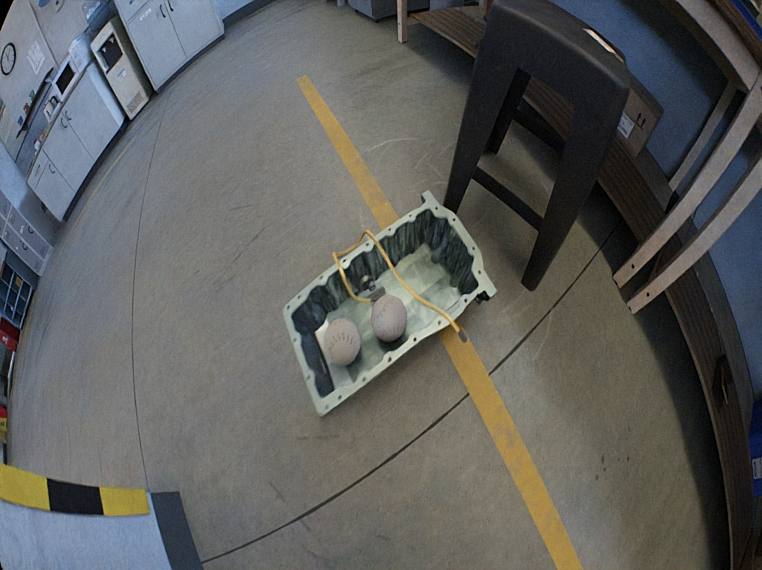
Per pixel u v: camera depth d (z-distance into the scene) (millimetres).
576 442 495
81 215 1059
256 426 545
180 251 742
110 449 478
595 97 264
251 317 642
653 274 519
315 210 750
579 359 564
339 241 707
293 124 917
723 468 244
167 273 714
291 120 930
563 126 699
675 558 277
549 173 782
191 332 632
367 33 1219
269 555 437
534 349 583
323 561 440
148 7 865
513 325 607
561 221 448
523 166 790
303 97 988
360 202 750
